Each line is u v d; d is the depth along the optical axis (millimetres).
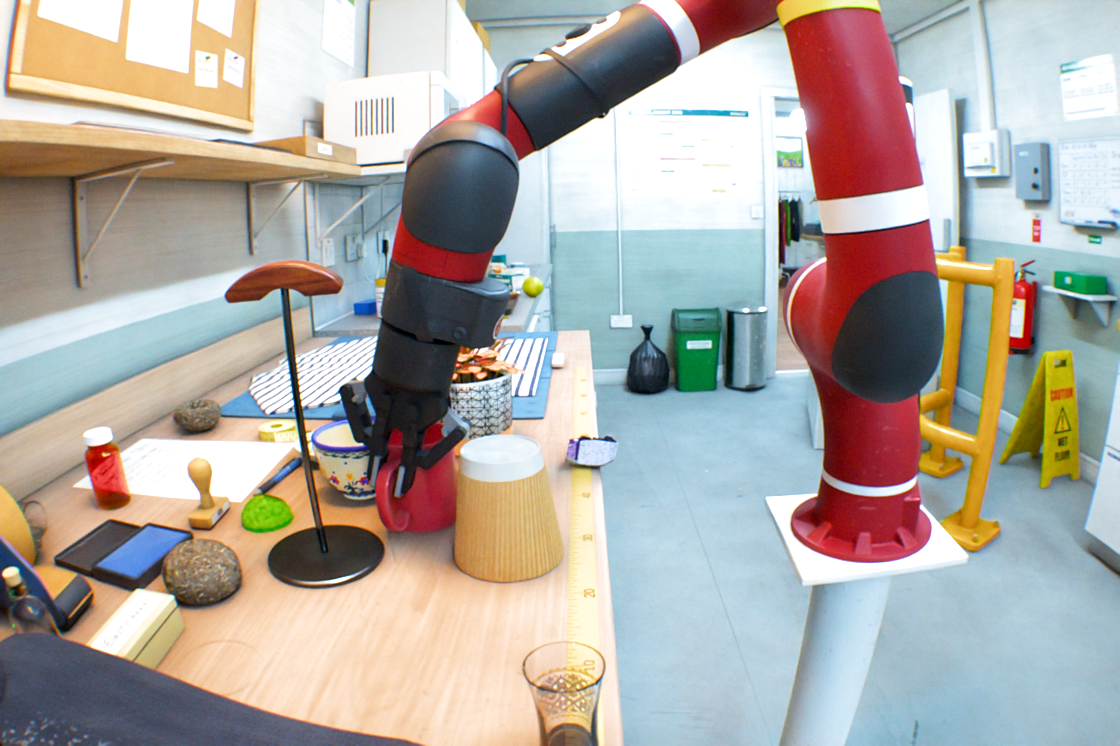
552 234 4305
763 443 3233
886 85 481
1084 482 2270
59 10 598
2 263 573
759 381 4199
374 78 1651
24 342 621
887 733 1172
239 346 1266
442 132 483
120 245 861
